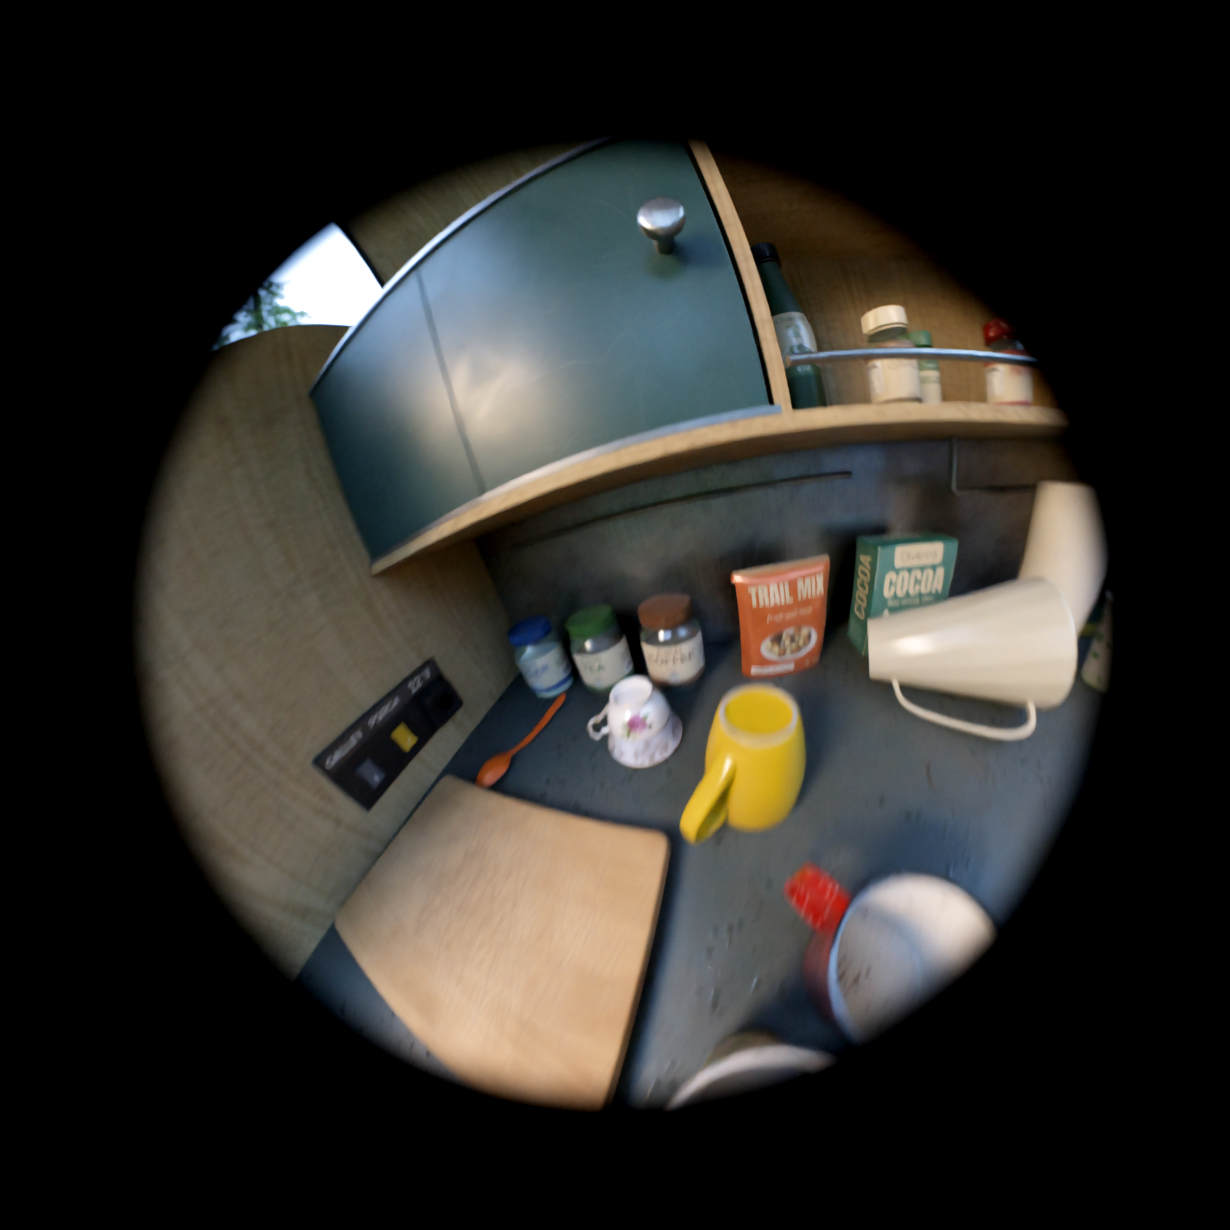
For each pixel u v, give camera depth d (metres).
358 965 0.097
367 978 0.089
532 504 0.236
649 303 0.112
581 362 0.138
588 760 0.296
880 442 0.243
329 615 0.218
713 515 0.353
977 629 0.148
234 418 0.104
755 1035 0.053
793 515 0.325
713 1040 0.062
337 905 0.139
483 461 0.185
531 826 0.210
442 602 0.377
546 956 0.112
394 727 0.264
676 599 0.342
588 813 0.233
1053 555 0.116
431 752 0.315
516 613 0.515
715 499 0.342
